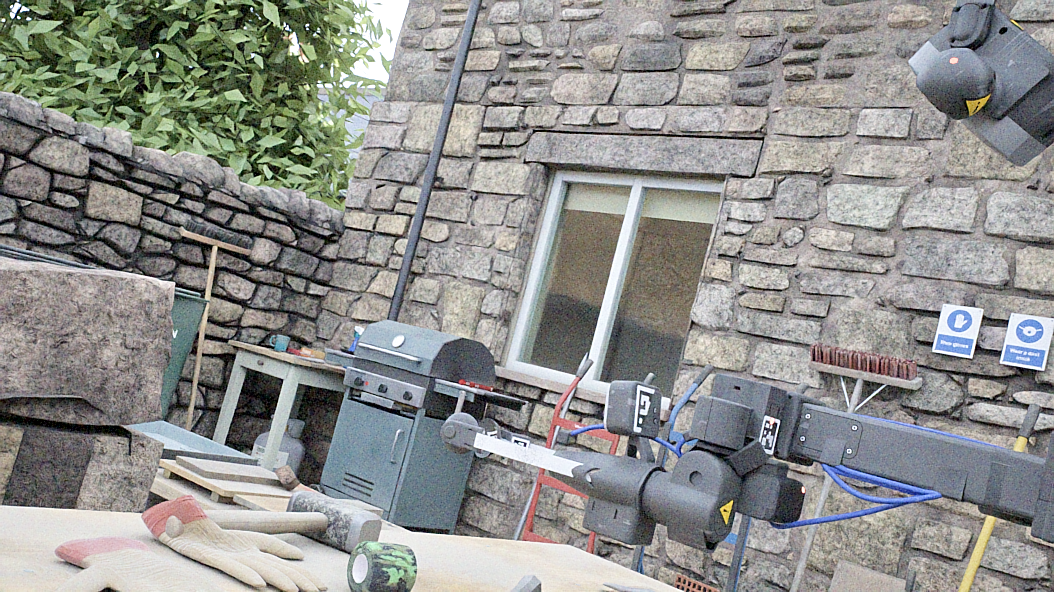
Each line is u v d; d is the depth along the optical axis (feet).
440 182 21.562
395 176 22.556
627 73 19.124
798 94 16.618
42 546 3.110
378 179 22.974
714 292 16.726
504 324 19.755
